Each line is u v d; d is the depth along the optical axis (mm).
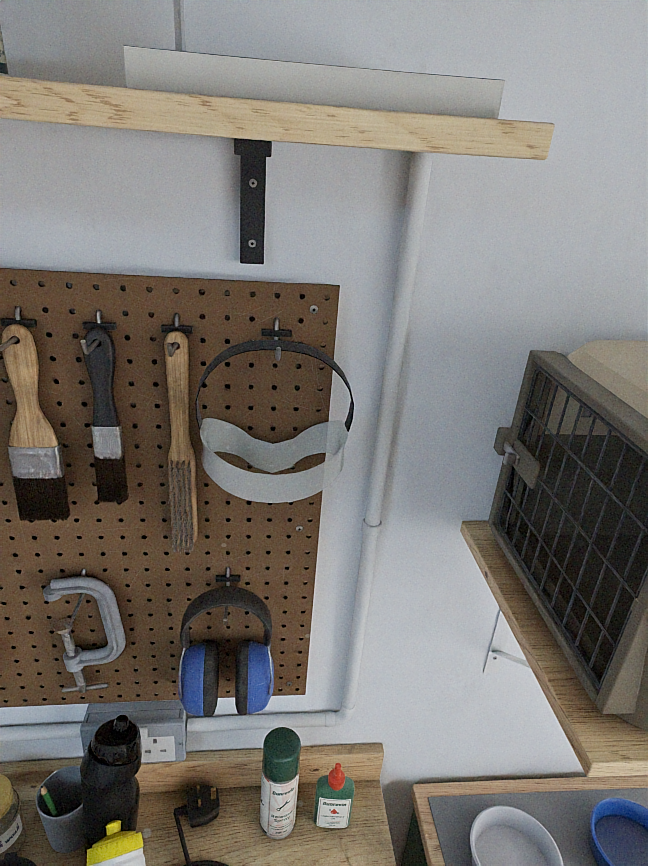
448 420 715
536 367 632
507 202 603
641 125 582
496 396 706
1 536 701
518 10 529
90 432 649
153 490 691
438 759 1023
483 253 625
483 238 617
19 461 627
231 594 728
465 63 543
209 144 553
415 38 531
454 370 684
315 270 616
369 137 347
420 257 620
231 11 509
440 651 900
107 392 606
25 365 585
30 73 516
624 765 492
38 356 605
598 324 675
